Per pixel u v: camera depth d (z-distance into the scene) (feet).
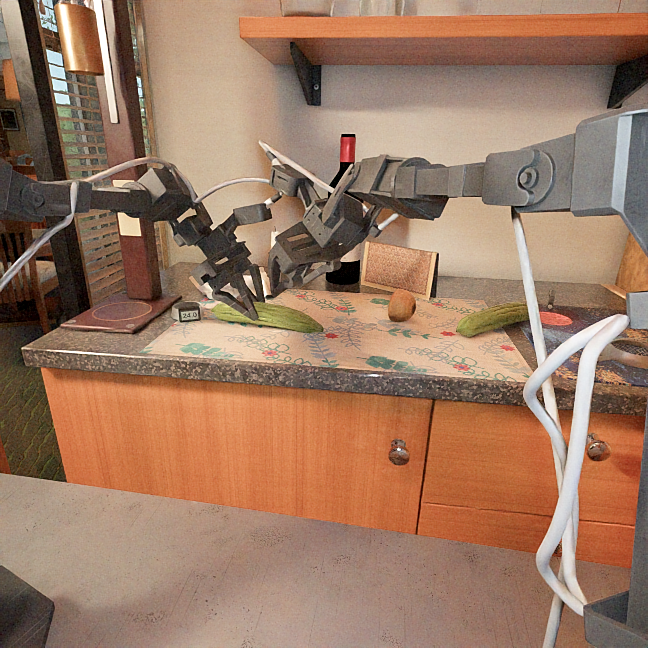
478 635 1.365
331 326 2.371
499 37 2.194
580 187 0.649
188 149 3.318
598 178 0.621
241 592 1.476
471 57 2.662
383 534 1.710
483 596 1.484
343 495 2.234
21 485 1.914
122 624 1.372
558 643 1.351
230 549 1.631
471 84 2.949
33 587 1.448
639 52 2.464
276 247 1.756
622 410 1.801
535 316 0.955
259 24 2.287
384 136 3.125
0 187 1.143
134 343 2.115
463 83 2.953
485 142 3.063
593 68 2.840
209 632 1.354
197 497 2.356
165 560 1.583
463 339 2.248
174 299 2.657
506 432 1.993
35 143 2.186
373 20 2.221
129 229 2.475
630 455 1.960
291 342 2.162
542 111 2.957
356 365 1.947
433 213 1.443
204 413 2.155
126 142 2.308
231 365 1.945
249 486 2.286
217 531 1.706
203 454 2.247
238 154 3.288
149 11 3.024
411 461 2.111
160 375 2.008
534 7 2.764
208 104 3.189
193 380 2.094
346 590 1.491
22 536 1.668
